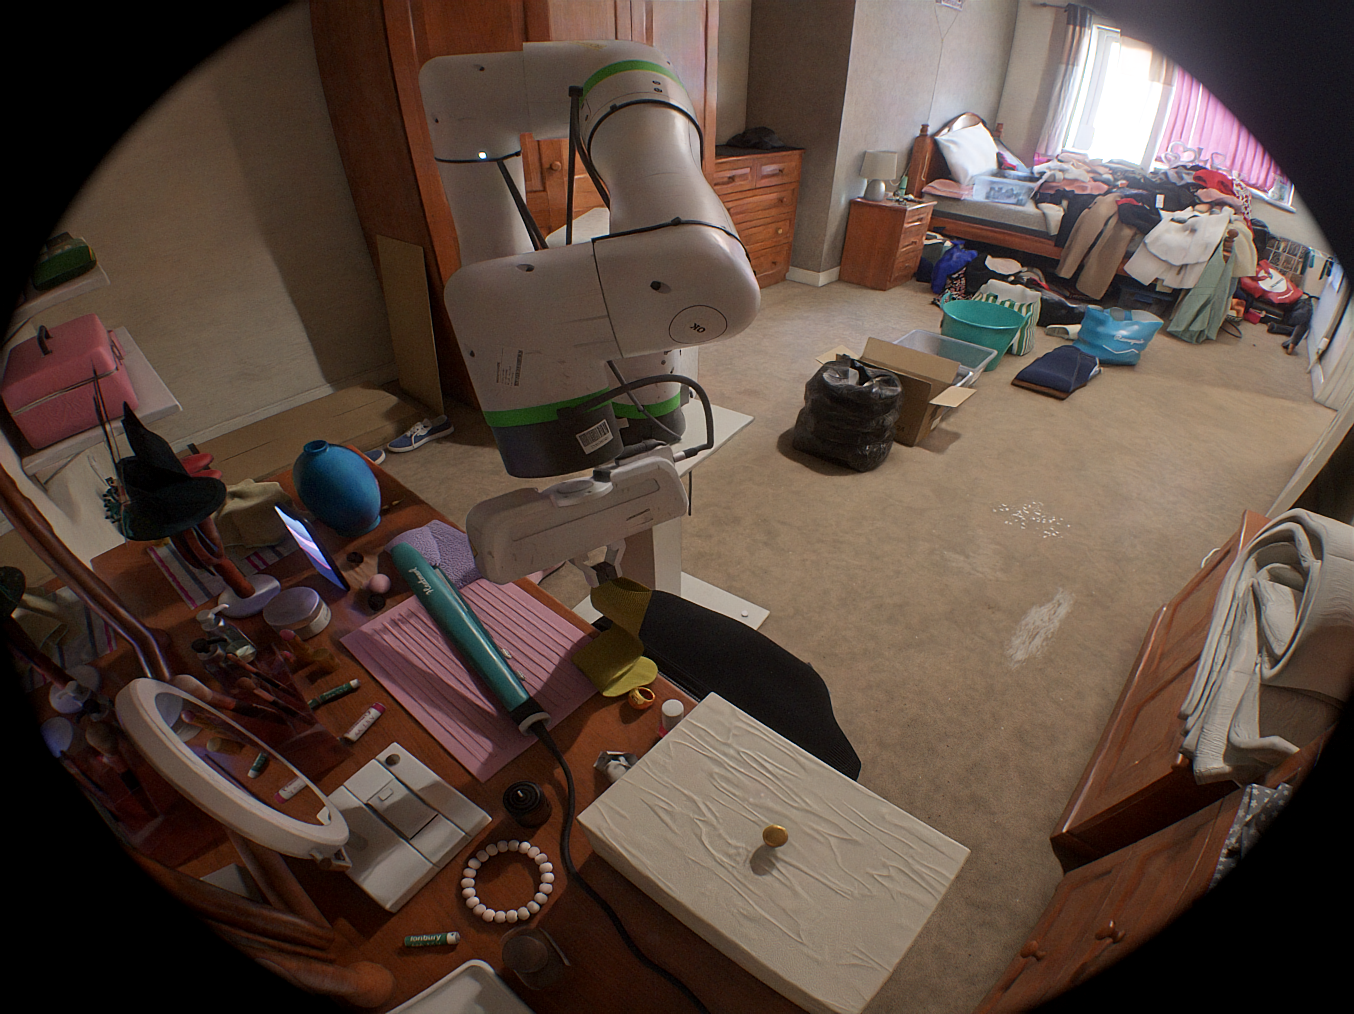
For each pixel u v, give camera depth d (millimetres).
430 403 2496
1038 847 1108
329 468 739
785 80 3147
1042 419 2486
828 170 3327
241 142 1799
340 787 518
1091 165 3772
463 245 757
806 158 3367
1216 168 3662
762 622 1604
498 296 412
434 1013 377
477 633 634
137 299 1828
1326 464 2136
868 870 391
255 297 2132
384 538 831
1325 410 2661
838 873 390
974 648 1530
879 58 3022
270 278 2136
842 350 2456
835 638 1561
